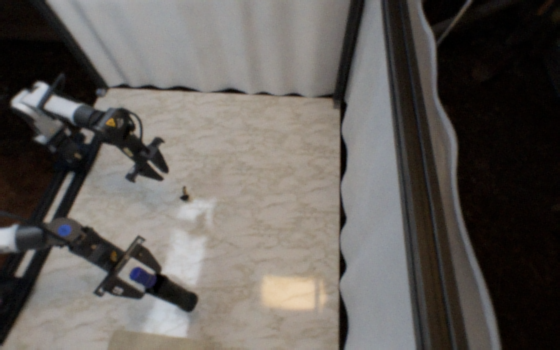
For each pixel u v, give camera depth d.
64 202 1.071
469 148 2.123
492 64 2.356
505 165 2.044
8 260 0.971
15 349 0.873
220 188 1.101
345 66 1.098
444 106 2.313
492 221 1.858
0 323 0.876
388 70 0.407
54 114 0.766
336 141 1.181
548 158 2.056
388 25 0.426
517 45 2.603
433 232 0.277
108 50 1.209
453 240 0.291
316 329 0.862
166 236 1.019
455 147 0.318
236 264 0.963
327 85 1.257
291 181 1.102
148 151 0.767
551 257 1.741
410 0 0.493
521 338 1.554
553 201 1.905
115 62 1.264
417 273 0.260
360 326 0.706
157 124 1.263
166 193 1.100
